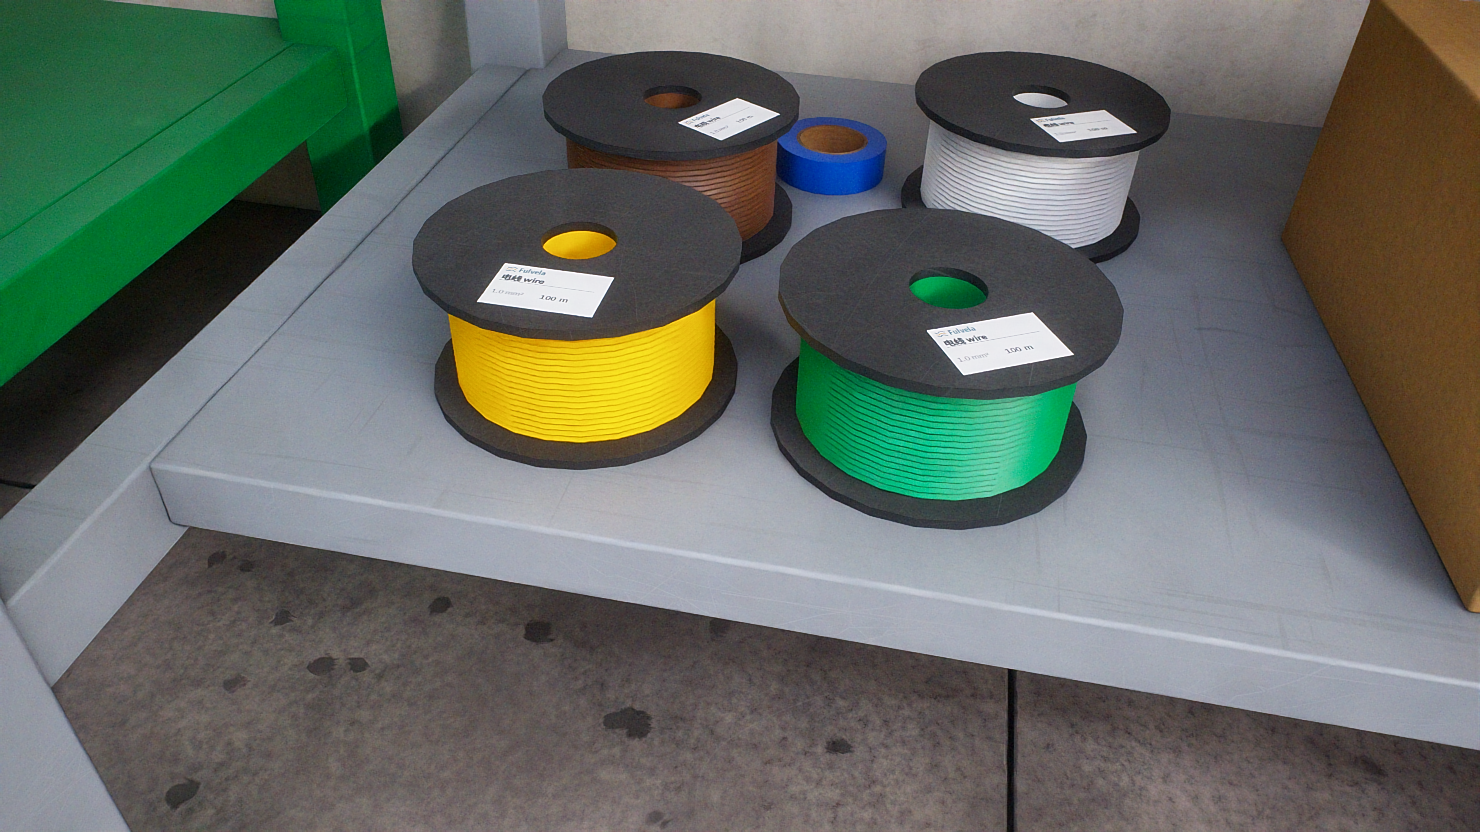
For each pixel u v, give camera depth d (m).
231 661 0.546
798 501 0.385
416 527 0.382
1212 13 0.687
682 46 0.767
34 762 0.344
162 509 0.403
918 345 0.357
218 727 0.515
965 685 0.548
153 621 0.564
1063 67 0.557
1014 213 0.513
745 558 0.363
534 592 0.588
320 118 0.706
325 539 0.396
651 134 0.479
